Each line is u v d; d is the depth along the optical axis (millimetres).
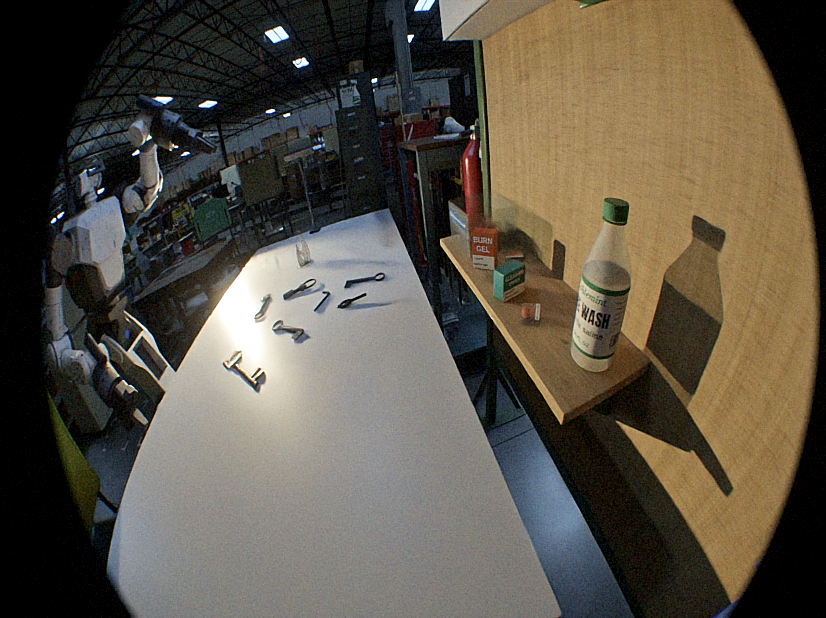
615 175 348
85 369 310
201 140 524
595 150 375
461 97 4083
